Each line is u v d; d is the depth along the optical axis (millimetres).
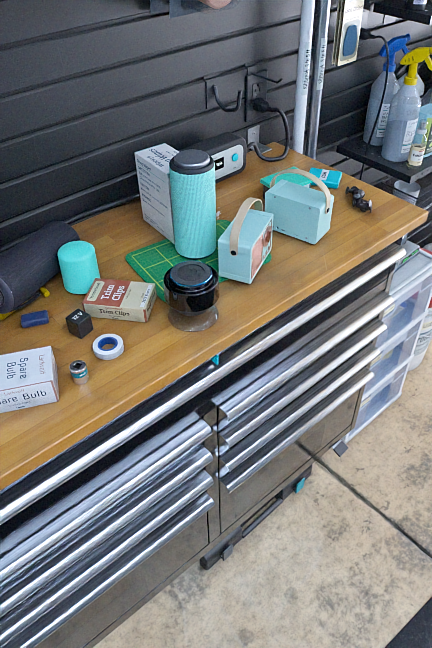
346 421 1643
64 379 836
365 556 1575
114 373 844
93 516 920
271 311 952
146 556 1137
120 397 809
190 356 869
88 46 1000
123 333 909
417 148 1505
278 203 1076
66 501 901
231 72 1260
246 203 949
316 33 1270
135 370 848
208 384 948
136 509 1016
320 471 1786
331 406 1416
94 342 877
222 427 1133
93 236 1122
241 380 1085
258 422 1165
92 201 1183
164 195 1035
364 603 1479
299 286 994
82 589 1080
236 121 1344
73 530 901
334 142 1675
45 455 748
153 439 981
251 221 991
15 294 876
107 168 1165
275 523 1655
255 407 1186
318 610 1468
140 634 1429
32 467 743
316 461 1815
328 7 1228
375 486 1742
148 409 896
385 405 1955
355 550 1589
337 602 1482
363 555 1578
